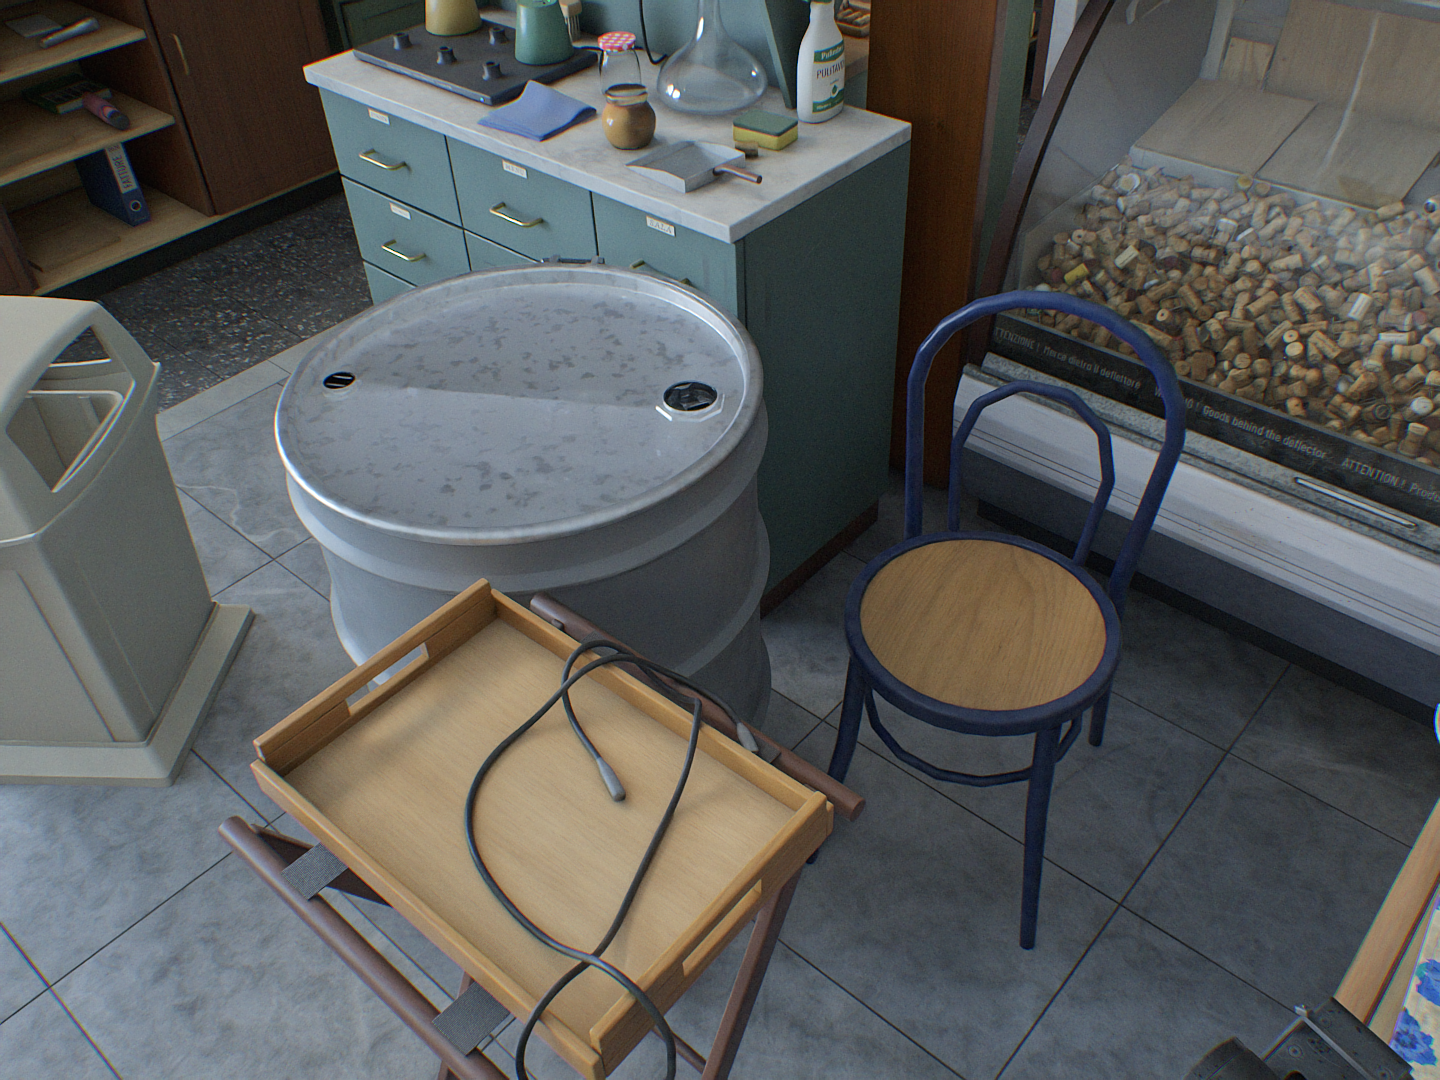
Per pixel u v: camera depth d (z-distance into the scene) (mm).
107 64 3599
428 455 1514
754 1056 1783
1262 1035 1778
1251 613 2228
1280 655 2325
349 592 1555
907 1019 1816
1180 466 2093
